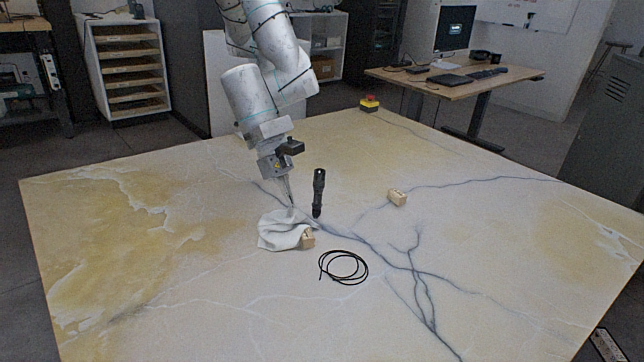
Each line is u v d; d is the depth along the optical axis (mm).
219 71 2677
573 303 854
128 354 671
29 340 1511
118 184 1151
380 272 897
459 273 913
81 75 3234
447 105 4626
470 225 1093
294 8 4512
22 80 3177
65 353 664
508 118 4355
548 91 4335
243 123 880
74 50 3124
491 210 1172
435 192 1244
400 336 744
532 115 4516
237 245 945
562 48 4111
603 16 3768
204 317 750
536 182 1357
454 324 779
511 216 1150
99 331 707
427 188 1263
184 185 1173
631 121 1790
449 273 911
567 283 909
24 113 2871
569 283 910
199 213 1051
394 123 1779
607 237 1089
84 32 2890
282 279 855
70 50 3106
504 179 1360
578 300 863
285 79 937
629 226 1148
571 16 3958
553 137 3920
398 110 4328
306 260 915
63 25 3004
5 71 2859
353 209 1123
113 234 949
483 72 2928
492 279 903
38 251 878
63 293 778
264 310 776
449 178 1337
